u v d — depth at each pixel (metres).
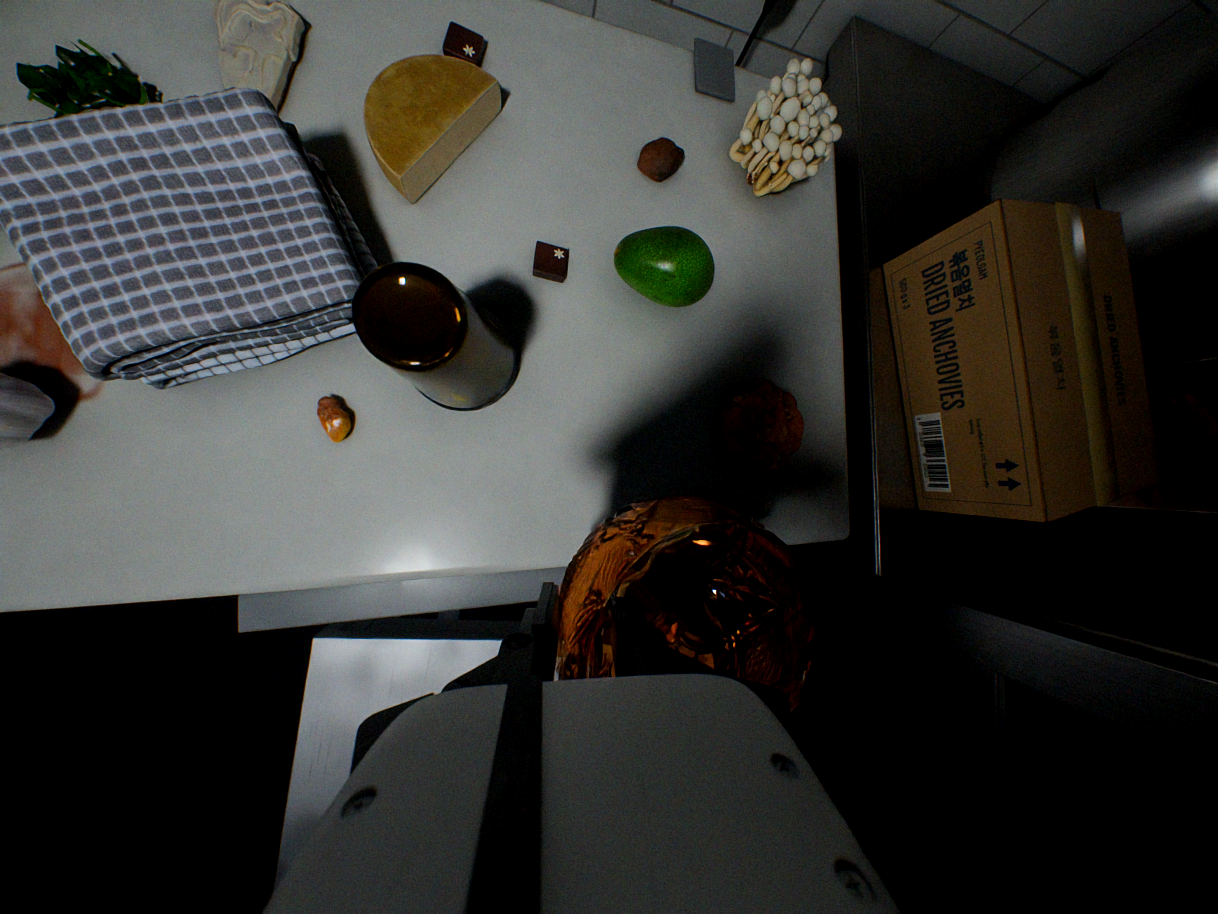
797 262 0.413
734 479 0.379
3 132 0.179
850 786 1.257
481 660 0.370
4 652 0.802
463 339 0.194
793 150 0.347
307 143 0.282
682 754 0.068
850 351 0.469
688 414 0.367
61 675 0.829
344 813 0.060
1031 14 0.454
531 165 0.331
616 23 0.464
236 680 0.925
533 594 0.334
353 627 0.358
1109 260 0.384
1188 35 0.377
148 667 0.876
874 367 0.440
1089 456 0.360
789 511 0.397
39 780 0.809
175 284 0.203
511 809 0.054
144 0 0.255
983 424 0.373
